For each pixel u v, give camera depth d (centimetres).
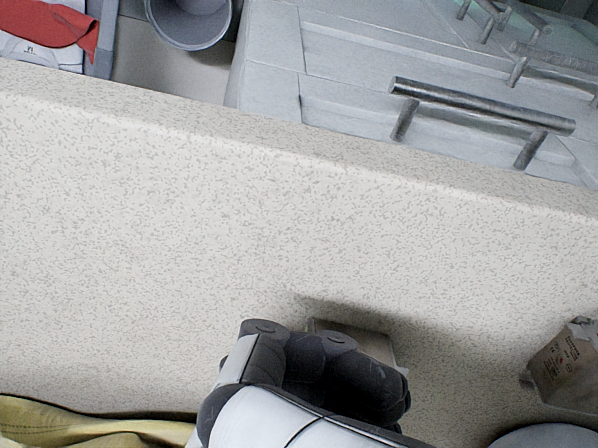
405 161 26.1
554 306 29.9
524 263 27.9
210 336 31.5
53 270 28.1
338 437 12.7
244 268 28.1
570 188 28.4
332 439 12.7
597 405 31.0
